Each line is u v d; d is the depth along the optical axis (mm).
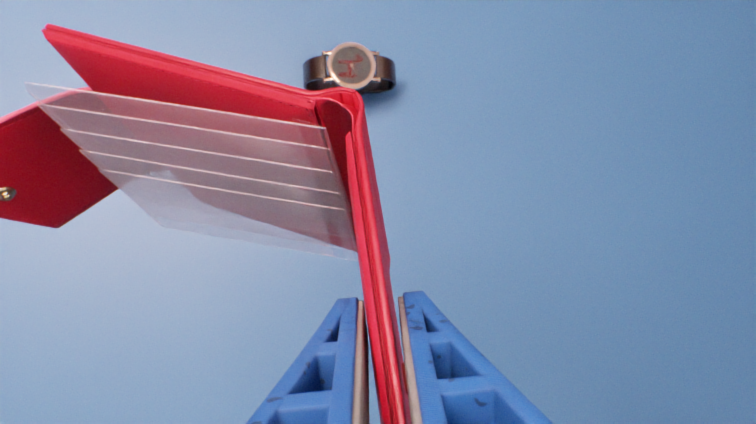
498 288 465
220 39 450
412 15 480
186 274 425
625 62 510
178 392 414
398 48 475
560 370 466
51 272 409
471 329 457
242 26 454
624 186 495
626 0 518
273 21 459
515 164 480
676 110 513
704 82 522
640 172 500
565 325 471
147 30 441
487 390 66
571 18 506
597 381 470
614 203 492
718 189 511
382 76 422
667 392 480
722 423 485
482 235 468
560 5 505
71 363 405
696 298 495
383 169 460
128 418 407
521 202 477
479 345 457
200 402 416
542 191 482
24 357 400
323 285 441
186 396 415
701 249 501
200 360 420
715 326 495
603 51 507
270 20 459
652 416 475
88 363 406
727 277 502
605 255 485
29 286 406
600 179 492
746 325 500
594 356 473
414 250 457
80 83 428
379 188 458
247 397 422
